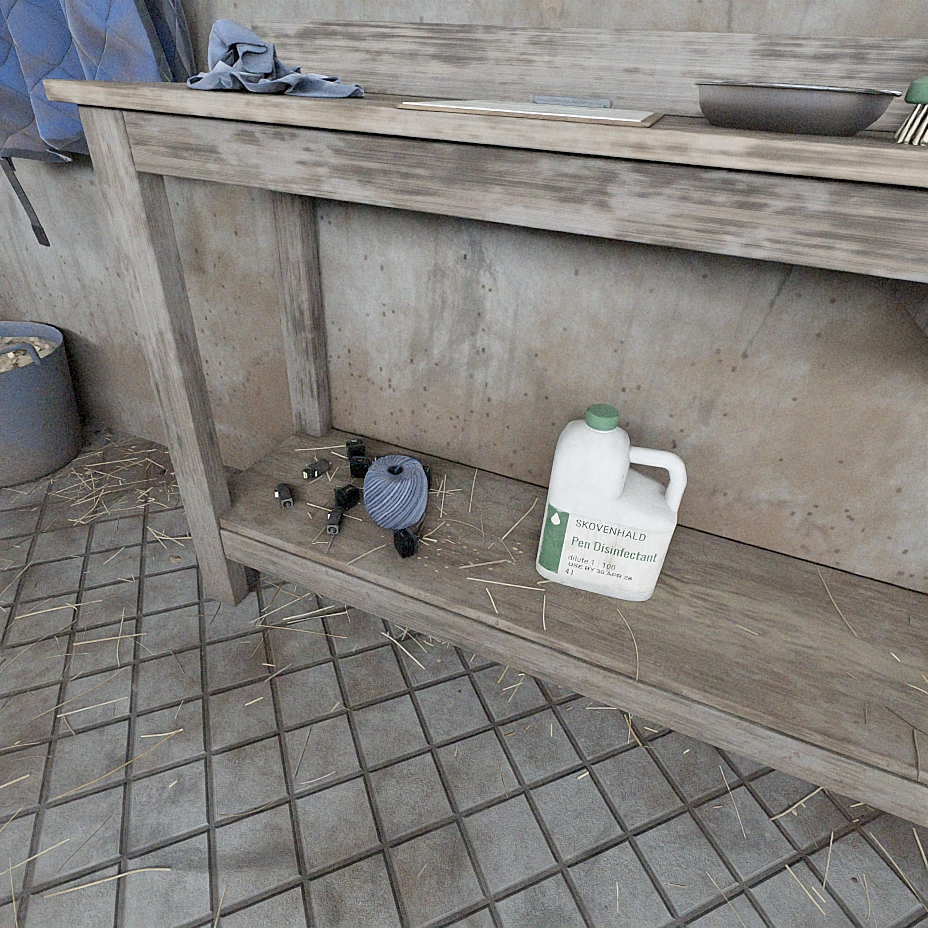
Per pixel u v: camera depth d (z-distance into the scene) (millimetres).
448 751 905
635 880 771
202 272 1227
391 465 1001
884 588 950
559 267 929
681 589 923
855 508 933
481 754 904
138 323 827
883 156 408
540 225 545
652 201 498
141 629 1068
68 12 845
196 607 1118
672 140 453
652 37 722
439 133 518
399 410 1202
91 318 1443
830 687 783
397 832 804
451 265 999
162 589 1151
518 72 798
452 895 746
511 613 862
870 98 487
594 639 830
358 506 1056
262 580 1186
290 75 632
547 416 1072
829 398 867
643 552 837
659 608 887
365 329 1136
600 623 855
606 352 967
